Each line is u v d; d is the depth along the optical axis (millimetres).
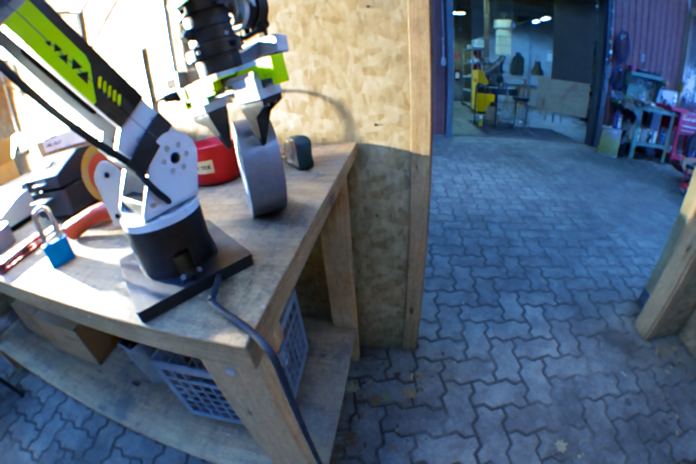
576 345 1106
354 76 744
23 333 1029
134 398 817
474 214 2263
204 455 673
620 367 948
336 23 678
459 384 1061
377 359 1212
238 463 661
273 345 360
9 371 1023
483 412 936
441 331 1307
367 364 1190
